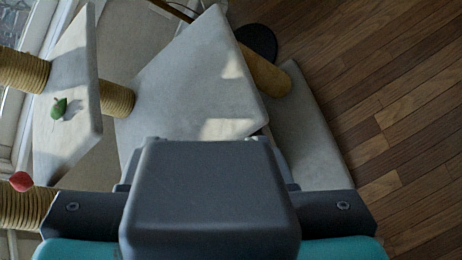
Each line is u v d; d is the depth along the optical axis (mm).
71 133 562
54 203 89
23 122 933
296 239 54
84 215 86
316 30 1100
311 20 1120
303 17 1143
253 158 75
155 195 61
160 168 70
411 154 831
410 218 795
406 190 820
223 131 696
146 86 899
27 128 890
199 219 56
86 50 602
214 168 71
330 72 1039
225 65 731
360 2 1010
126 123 925
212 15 795
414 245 770
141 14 1126
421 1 871
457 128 757
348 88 990
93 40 618
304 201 96
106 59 1077
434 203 761
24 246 930
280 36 1191
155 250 53
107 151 1170
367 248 77
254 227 55
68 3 894
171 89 826
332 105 1015
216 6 798
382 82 923
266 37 1208
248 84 684
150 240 52
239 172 70
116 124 961
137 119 894
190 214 57
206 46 781
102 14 1017
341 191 101
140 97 906
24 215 513
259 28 1238
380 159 887
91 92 552
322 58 1067
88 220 84
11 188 509
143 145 138
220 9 794
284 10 1202
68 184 1078
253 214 57
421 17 867
